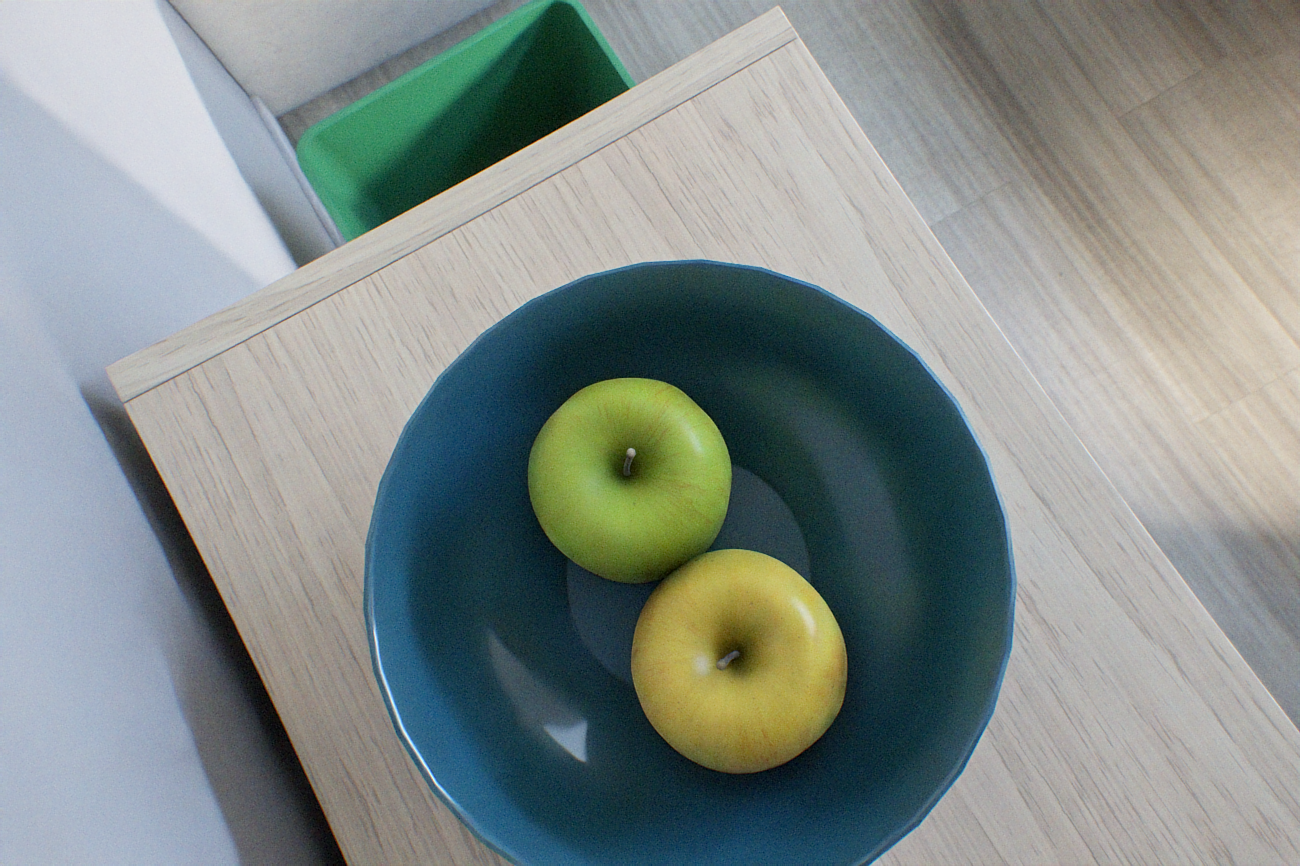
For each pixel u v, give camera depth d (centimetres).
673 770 40.1
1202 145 167.8
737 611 35.4
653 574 37.4
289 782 44.2
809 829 37.0
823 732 36.6
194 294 71.9
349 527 44.2
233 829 38.2
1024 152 168.7
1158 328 162.0
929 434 38.9
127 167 75.1
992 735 41.7
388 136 123.4
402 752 42.3
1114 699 41.8
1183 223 165.3
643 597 42.6
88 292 54.1
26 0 76.9
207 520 44.5
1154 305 162.8
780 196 46.7
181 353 46.0
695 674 34.9
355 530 44.2
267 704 46.2
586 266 46.3
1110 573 42.8
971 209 167.0
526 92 130.9
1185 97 169.6
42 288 49.2
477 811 35.4
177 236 76.6
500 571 41.8
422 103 121.8
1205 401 159.4
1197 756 41.4
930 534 40.2
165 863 33.6
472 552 41.5
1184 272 163.7
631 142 47.5
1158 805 41.0
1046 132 169.2
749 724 34.1
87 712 33.9
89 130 71.8
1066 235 165.6
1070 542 43.1
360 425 45.1
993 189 167.6
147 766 35.4
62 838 29.9
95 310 53.6
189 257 76.3
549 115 137.8
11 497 36.8
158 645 40.2
